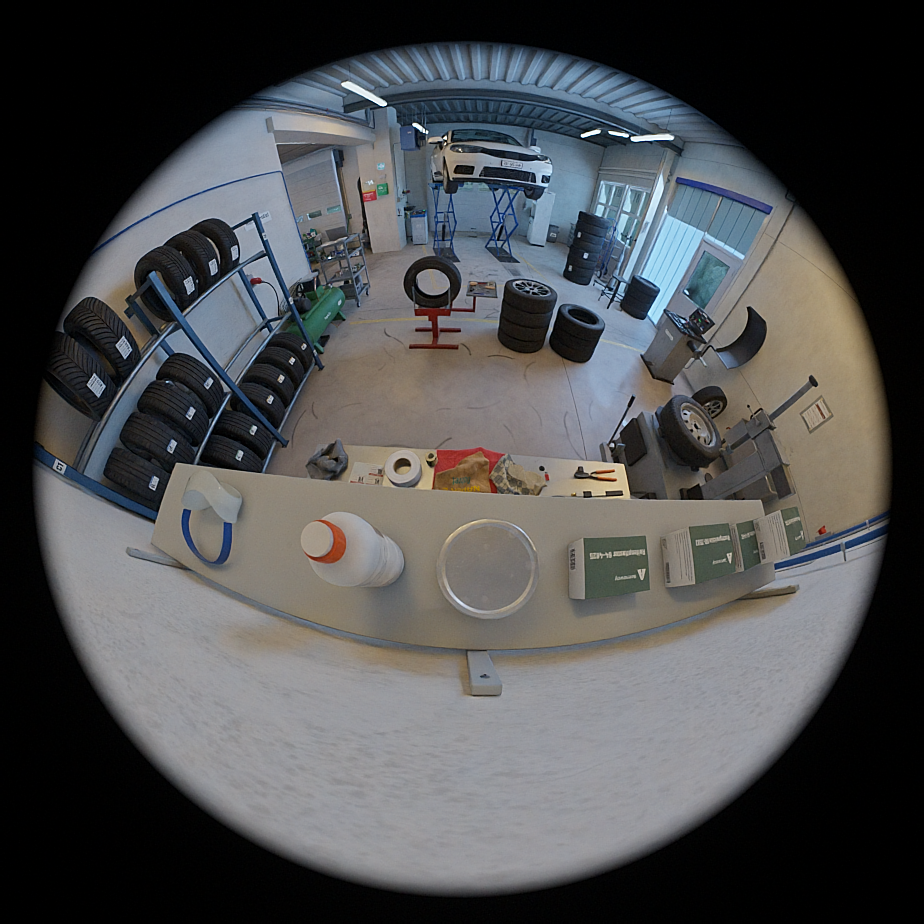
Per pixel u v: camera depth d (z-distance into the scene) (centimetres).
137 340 63.3
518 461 114.1
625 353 300.6
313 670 15.6
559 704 13.5
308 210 365.5
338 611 28.7
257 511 34.3
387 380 256.1
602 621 28.5
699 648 16.3
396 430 227.4
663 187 168.6
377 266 430.3
